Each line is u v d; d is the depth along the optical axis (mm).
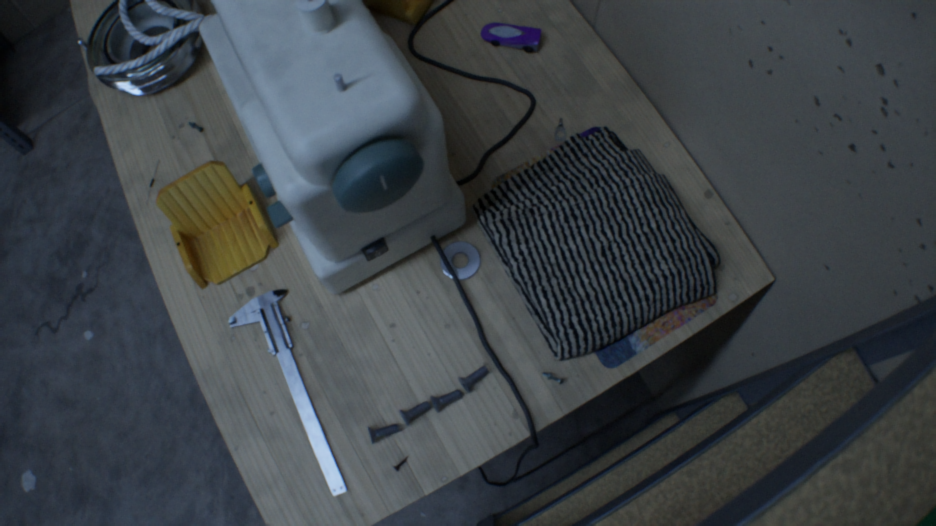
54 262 1556
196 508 1380
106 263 1553
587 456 1411
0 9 1639
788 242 682
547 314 693
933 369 327
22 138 1602
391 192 513
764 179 667
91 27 861
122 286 1535
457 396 694
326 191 518
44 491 1382
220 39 748
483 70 819
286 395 705
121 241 1570
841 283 622
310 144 467
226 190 724
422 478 678
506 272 735
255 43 492
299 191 507
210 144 795
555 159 749
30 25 1766
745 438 607
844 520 304
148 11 819
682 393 1256
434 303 733
